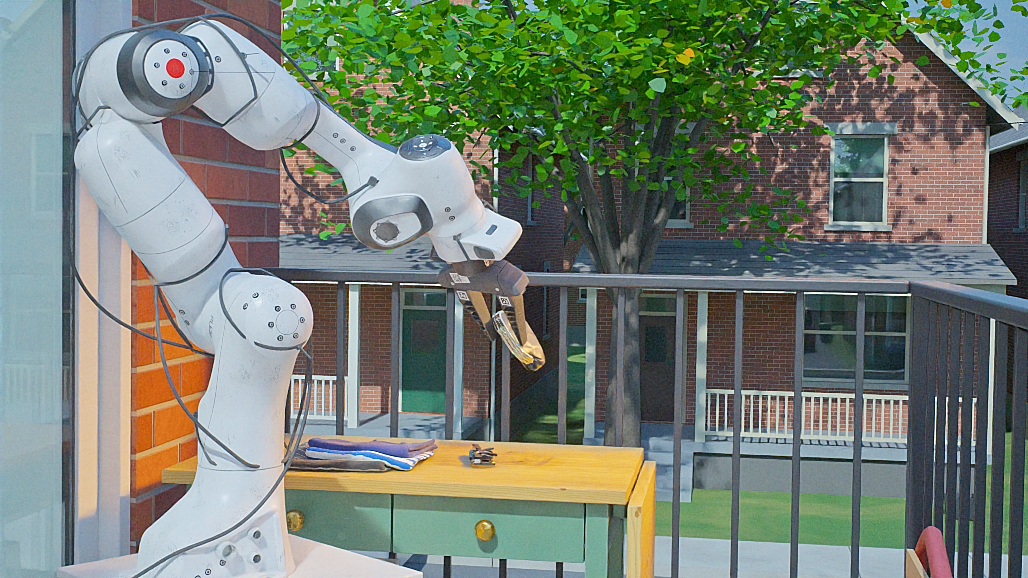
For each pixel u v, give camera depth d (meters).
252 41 2.764
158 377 2.341
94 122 1.615
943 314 2.162
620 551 2.386
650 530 2.281
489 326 2.013
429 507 2.111
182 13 2.410
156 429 2.337
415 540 2.116
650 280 2.447
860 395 2.414
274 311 1.597
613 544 2.387
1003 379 1.706
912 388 2.386
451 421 2.540
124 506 2.241
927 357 2.288
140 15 2.241
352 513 2.132
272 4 2.878
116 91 1.550
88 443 2.187
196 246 1.609
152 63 1.519
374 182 1.798
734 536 2.460
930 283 2.235
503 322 2.004
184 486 2.463
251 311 1.593
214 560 1.626
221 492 1.656
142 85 1.519
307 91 1.773
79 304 2.147
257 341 1.598
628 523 2.028
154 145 1.590
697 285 2.434
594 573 2.067
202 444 1.678
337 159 1.872
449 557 2.550
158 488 2.362
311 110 1.747
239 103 1.658
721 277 2.429
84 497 2.177
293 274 2.559
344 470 2.144
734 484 2.456
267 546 1.668
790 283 2.406
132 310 2.250
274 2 2.905
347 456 2.164
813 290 2.401
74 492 2.159
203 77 1.568
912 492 2.392
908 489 2.396
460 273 1.902
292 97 1.695
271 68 1.681
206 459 1.672
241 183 2.717
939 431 2.169
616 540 2.386
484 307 1.997
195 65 1.554
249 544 1.653
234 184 2.679
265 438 1.674
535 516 2.083
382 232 1.804
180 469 2.149
